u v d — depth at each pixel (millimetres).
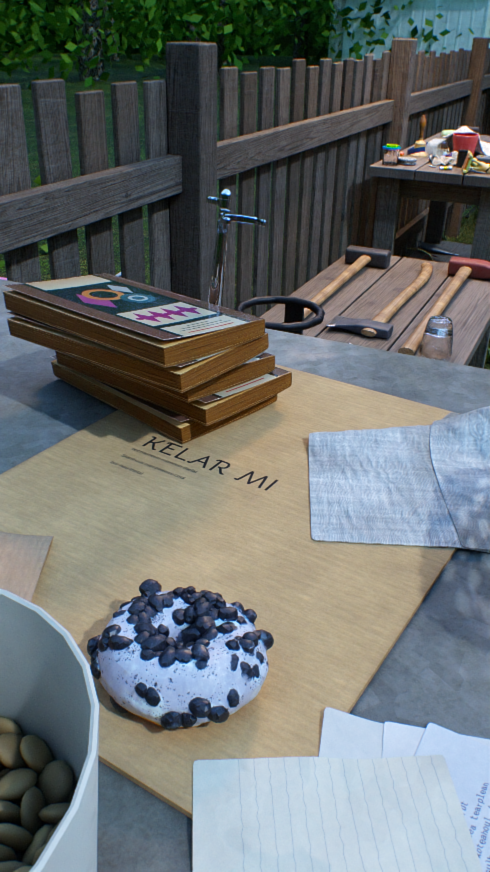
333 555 460
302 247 2751
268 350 756
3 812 218
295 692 365
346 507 503
